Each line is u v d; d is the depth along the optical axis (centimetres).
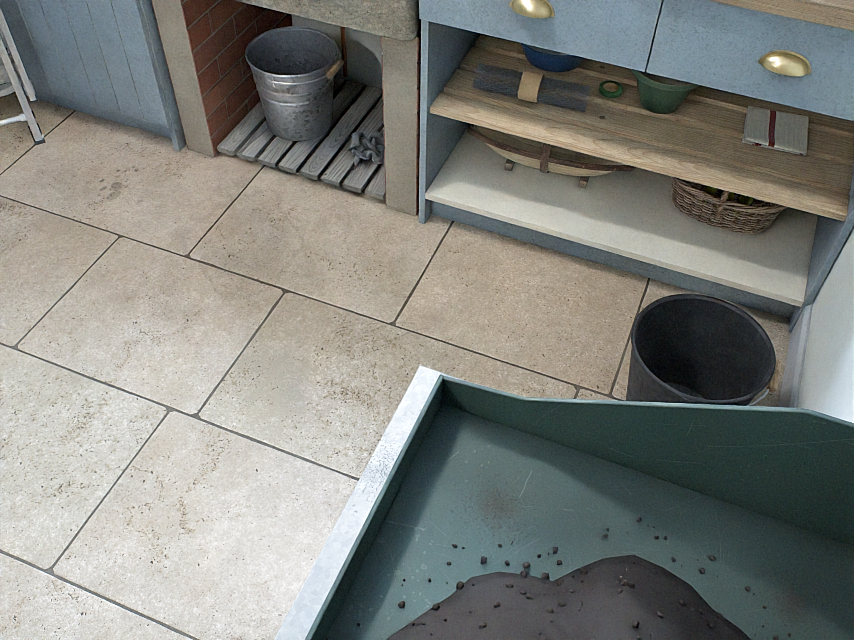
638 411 86.6
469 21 193.7
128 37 239.3
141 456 196.4
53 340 218.3
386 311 227.1
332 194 257.5
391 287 232.8
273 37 263.4
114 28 239.0
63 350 216.3
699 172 204.9
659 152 209.6
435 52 211.6
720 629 81.7
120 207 251.8
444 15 195.1
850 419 147.4
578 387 212.0
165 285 231.7
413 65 213.5
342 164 260.6
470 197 239.6
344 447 199.1
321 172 259.0
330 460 196.7
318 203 254.7
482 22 192.6
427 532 88.8
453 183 243.5
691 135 214.4
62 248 240.2
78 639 168.7
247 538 183.6
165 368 213.2
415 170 238.7
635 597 80.3
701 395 209.8
